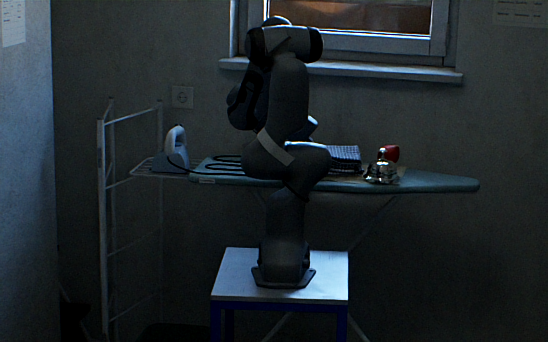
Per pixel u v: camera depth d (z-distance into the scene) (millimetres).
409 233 4290
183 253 4403
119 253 4430
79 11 4167
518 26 4028
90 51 4207
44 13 3653
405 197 4251
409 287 4352
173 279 4439
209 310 4461
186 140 4270
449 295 4346
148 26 4158
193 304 4461
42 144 3733
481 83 4100
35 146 3676
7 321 3561
